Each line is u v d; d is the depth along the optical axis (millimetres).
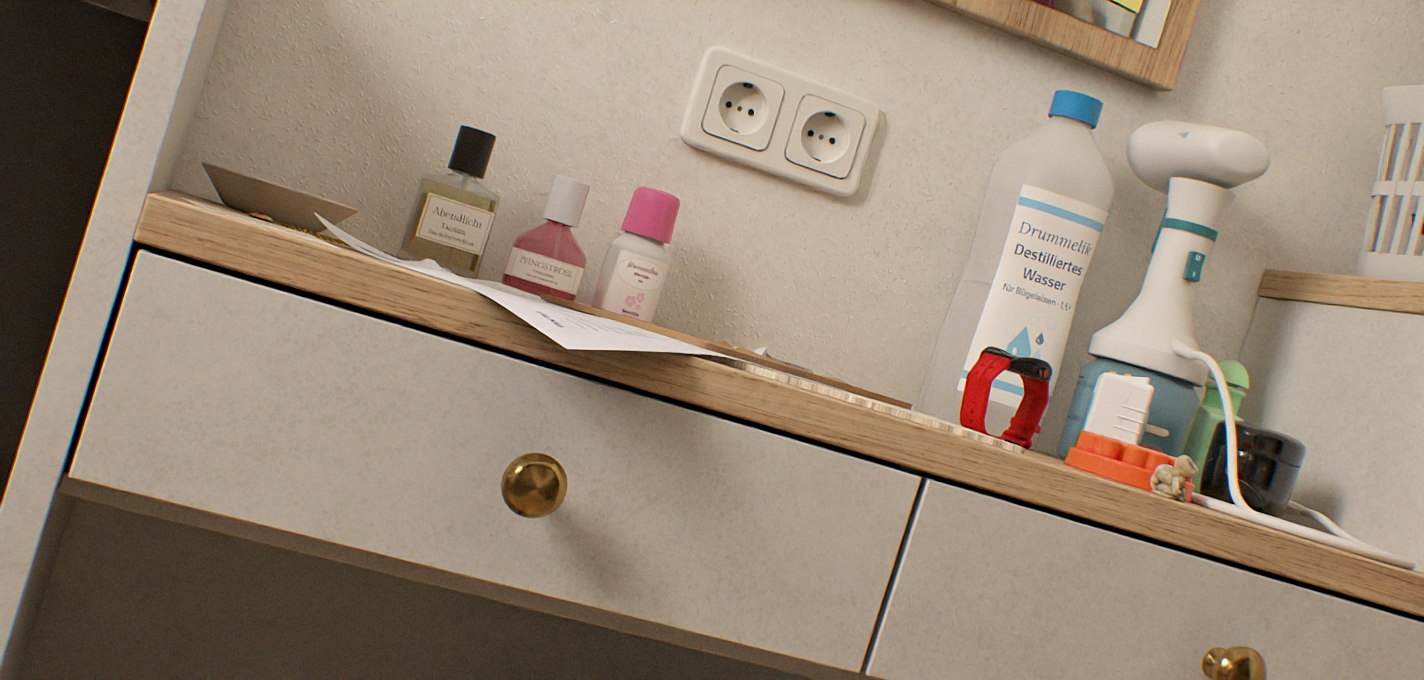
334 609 1244
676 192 1284
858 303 1334
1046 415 1390
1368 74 1442
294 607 1236
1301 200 1437
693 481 892
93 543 1193
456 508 858
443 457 854
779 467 904
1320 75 1430
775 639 914
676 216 1231
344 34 1205
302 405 832
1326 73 1431
